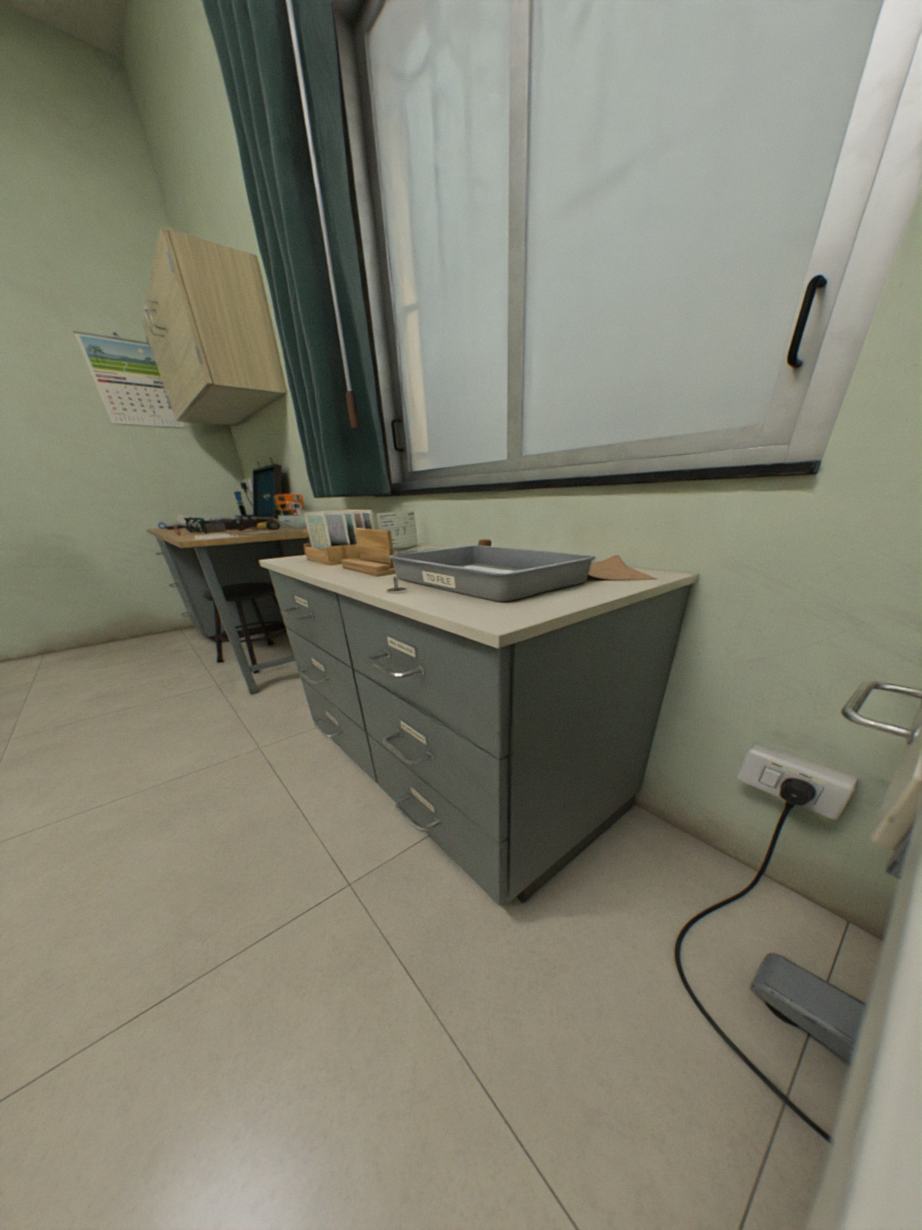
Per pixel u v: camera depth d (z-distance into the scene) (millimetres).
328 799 980
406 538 1111
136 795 1017
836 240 451
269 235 962
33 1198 424
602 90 564
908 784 208
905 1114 74
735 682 666
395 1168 435
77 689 1638
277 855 828
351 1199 416
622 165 576
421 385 1085
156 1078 510
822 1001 513
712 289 551
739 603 619
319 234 915
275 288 1012
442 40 731
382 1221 403
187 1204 417
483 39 681
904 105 386
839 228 447
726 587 625
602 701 606
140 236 1768
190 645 2115
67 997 599
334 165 838
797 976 544
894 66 388
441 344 983
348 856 820
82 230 1666
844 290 453
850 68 411
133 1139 461
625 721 693
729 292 539
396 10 775
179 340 1439
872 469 466
